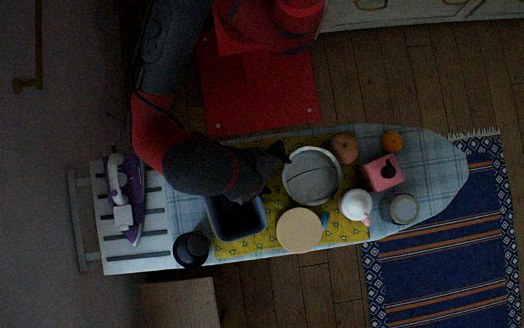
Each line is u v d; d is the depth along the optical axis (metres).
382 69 2.194
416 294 2.092
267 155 0.952
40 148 1.155
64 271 1.185
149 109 0.807
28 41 1.132
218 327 1.661
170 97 0.825
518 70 2.195
